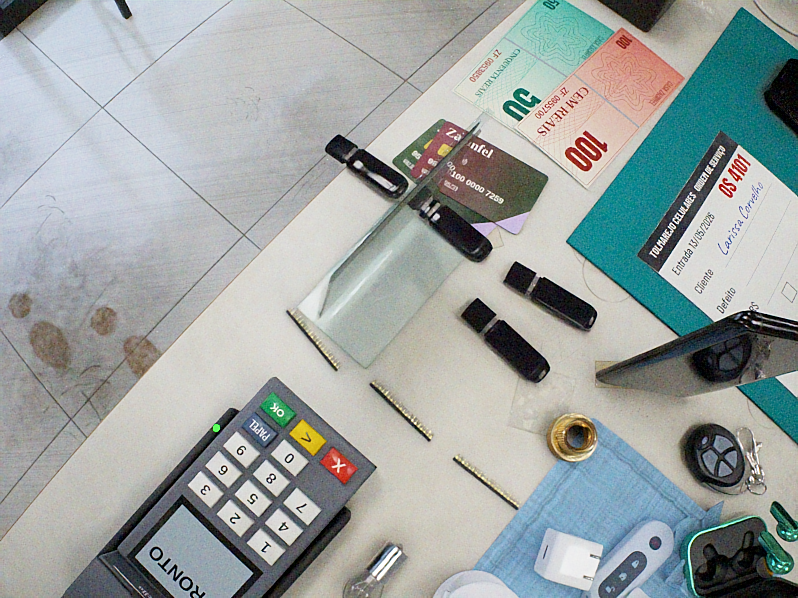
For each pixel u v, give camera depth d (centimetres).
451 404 34.0
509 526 31.9
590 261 36.7
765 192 38.5
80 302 125.2
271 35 148.2
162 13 150.6
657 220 37.5
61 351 121.7
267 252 36.5
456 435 33.5
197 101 141.5
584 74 41.1
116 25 149.4
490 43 41.8
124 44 147.2
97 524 31.2
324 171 136.0
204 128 139.1
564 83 40.8
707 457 32.1
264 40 147.6
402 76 144.7
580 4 43.5
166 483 29.5
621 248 36.9
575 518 32.0
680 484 32.7
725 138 39.7
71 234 130.0
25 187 133.6
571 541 28.8
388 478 32.6
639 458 33.1
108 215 131.7
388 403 33.9
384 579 29.5
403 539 31.6
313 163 136.8
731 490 31.9
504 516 32.1
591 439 31.6
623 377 31.4
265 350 34.6
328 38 148.1
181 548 27.7
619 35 42.4
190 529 28.0
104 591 25.0
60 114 140.2
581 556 28.6
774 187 38.7
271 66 145.0
